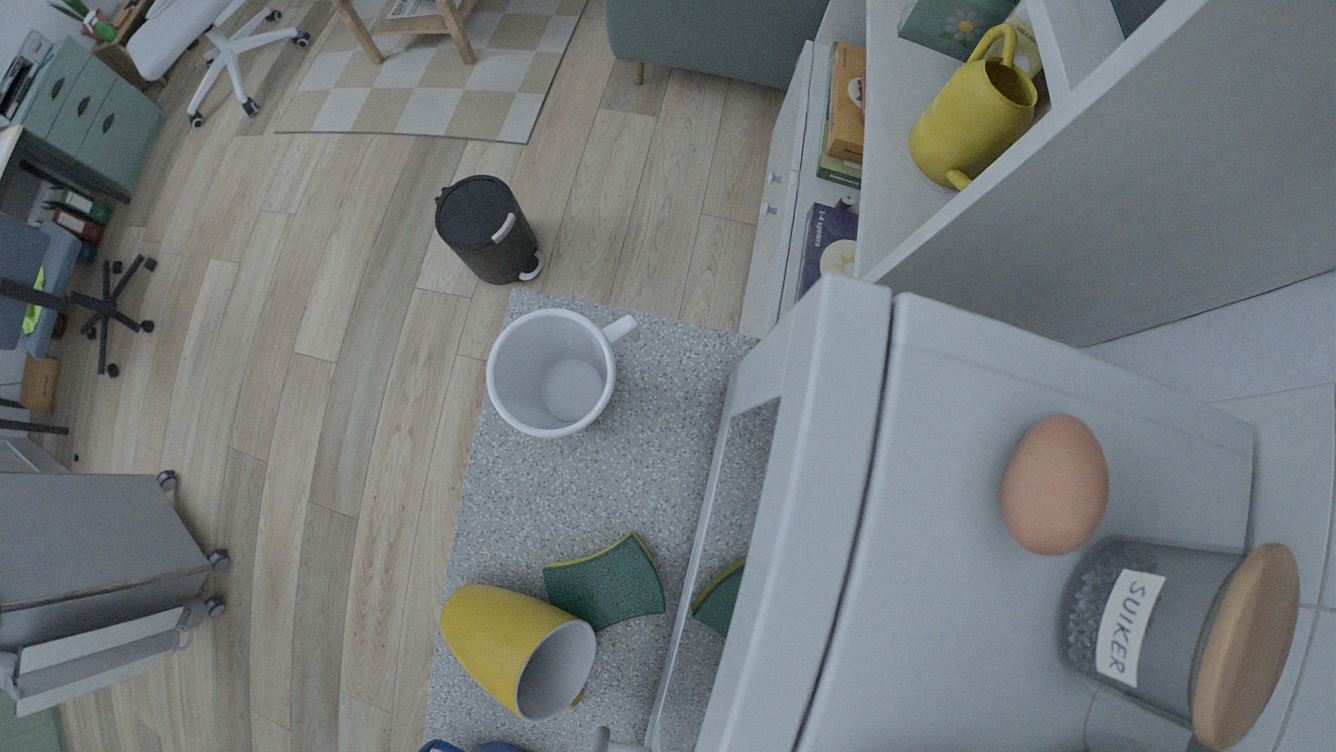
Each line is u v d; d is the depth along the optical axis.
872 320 0.180
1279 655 0.071
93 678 0.668
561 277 1.381
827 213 0.845
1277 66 0.072
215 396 1.336
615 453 0.427
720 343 0.439
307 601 1.255
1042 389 0.174
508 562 0.414
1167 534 0.165
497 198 1.127
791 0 0.960
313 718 1.200
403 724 1.208
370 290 1.379
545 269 1.384
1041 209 0.255
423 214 1.410
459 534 0.417
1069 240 0.272
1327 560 0.113
